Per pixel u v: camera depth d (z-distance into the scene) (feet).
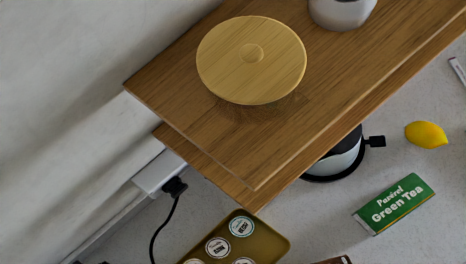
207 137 3.075
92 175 3.894
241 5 3.173
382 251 5.288
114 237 5.298
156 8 2.744
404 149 5.413
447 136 5.431
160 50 3.128
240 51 2.680
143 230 5.308
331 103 3.101
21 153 2.942
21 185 3.239
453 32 4.120
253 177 3.047
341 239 5.301
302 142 3.073
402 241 5.300
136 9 2.626
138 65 3.086
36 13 2.153
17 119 2.655
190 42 3.144
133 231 5.306
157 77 3.118
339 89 3.112
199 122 3.086
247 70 2.735
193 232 5.306
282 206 5.340
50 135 3.011
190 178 5.372
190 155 3.997
